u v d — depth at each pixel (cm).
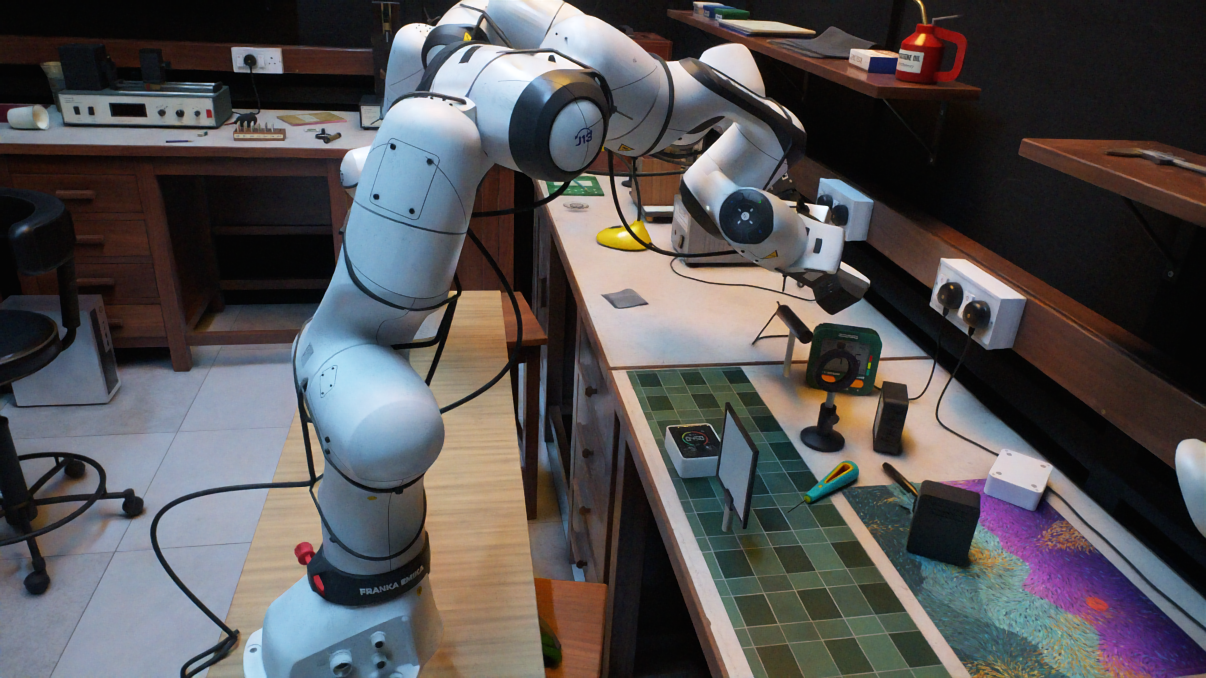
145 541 227.1
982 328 130.4
